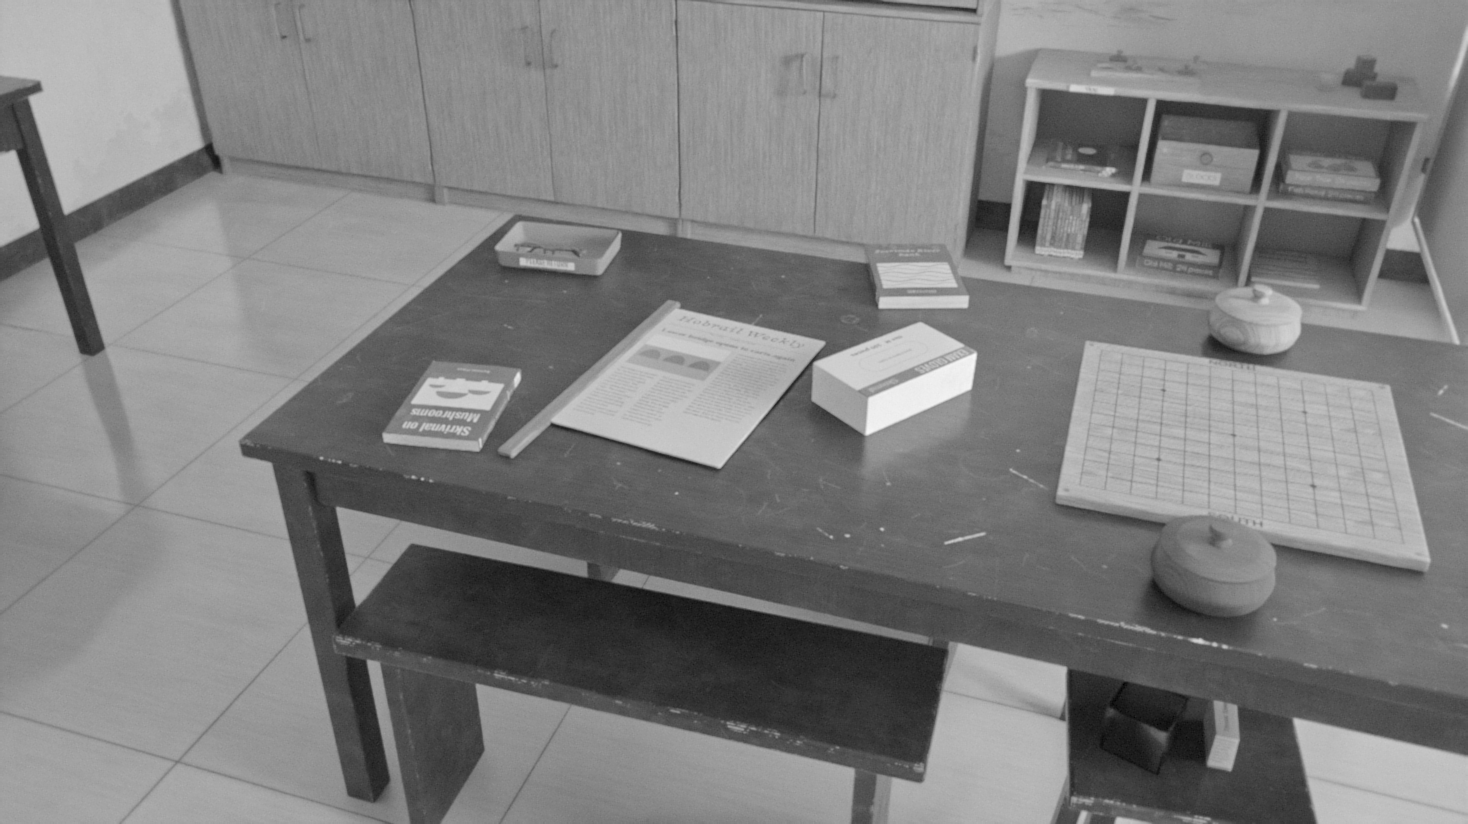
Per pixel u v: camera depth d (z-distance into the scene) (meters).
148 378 3.334
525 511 1.621
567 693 1.742
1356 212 3.451
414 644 1.815
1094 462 1.653
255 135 4.431
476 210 4.315
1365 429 1.722
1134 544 1.533
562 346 1.960
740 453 1.703
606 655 1.795
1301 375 1.848
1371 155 3.673
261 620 2.514
